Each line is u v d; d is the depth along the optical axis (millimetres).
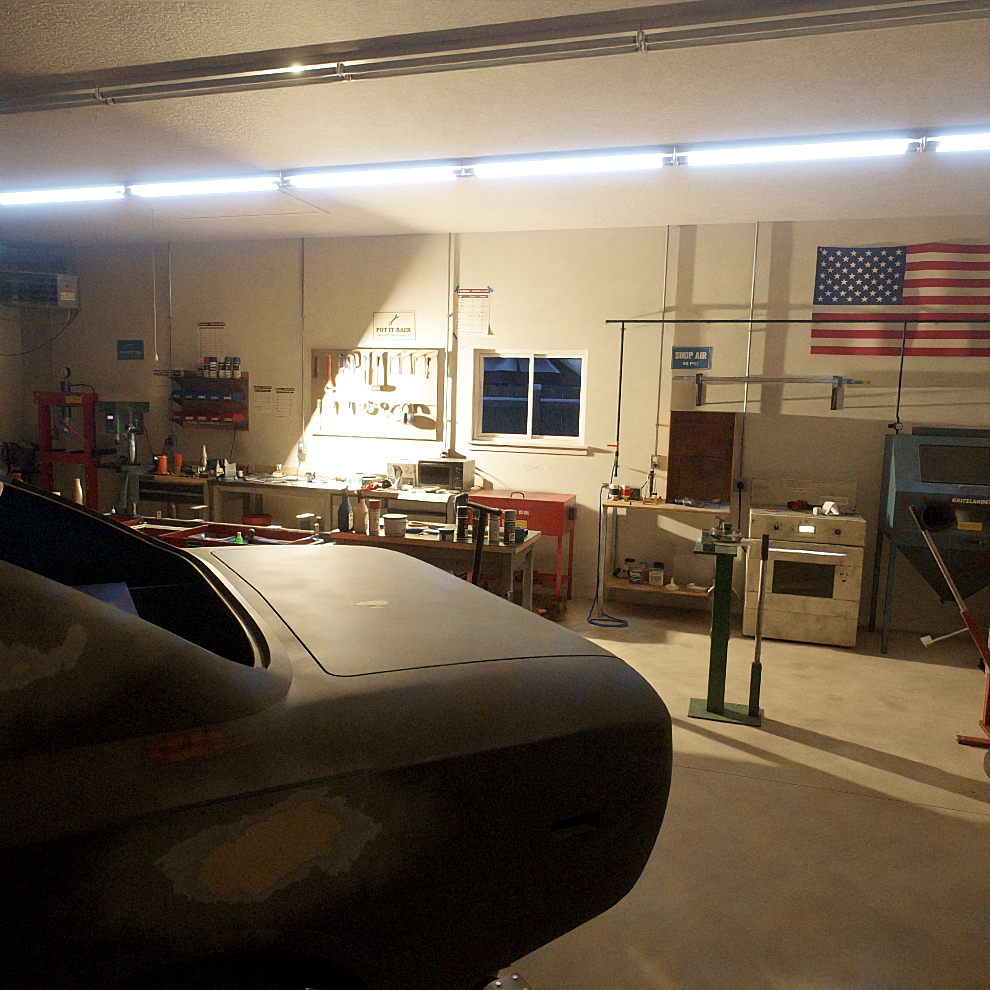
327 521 6769
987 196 5228
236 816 1284
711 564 6248
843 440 6149
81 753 1282
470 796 1510
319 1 2856
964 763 3887
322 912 1363
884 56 3178
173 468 7733
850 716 4435
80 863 1176
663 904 2736
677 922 2644
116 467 7578
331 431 7423
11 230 7331
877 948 2544
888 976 2421
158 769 1275
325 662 1700
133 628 1404
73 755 1275
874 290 5951
